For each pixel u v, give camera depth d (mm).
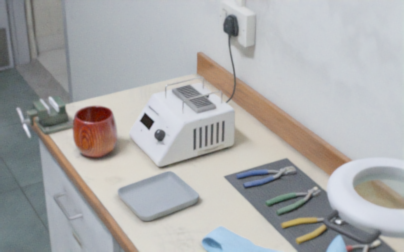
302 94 1820
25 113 3839
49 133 1926
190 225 1598
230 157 1837
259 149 1871
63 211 1874
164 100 1852
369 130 1628
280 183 1733
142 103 2080
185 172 1777
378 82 1564
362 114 1636
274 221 1608
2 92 4043
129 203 1632
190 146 1799
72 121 1989
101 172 1775
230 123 1831
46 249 2891
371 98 1596
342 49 1642
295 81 1833
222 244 1493
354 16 1580
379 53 1539
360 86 1619
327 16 1660
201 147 1817
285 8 1795
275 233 1576
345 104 1681
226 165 1806
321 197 1687
